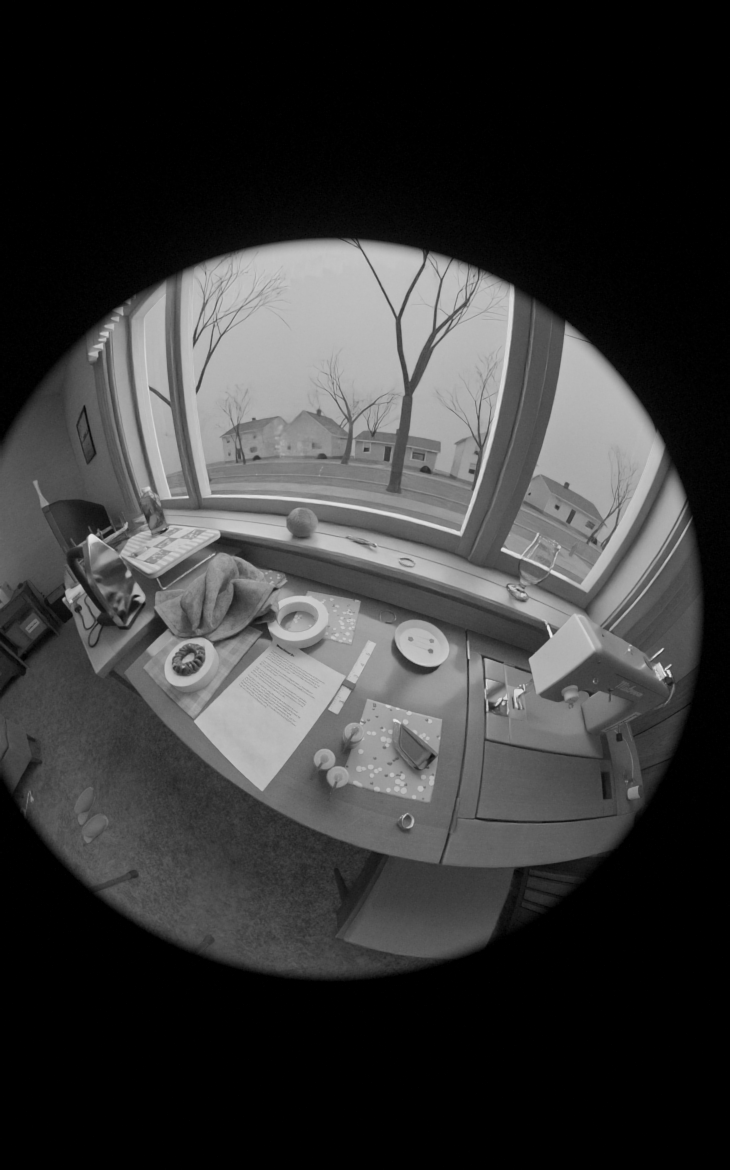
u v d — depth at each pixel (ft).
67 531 1.982
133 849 0.962
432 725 0.844
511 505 1.116
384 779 0.674
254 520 1.964
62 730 1.763
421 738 0.801
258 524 1.870
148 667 0.954
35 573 2.693
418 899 0.526
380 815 0.563
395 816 0.555
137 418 1.648
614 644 0.400
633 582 0.596
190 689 0.872
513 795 0.522
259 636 1.209
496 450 0.930
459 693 0.963
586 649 0.440
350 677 1.039
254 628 1.248
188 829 1.529
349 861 1.504
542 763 0.591
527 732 0.742
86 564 0.718
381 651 1.173
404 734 0.782
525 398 0.558
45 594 3.206
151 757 2.168
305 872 1.365
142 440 1.939
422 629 1.289
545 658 0.678
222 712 0.849
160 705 0.814
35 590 2.789
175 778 2.045
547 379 0.395
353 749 0.775
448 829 0.483
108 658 0.884
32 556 2.456
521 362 0.415
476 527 1.368
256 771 0.674
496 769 0.637
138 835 1.169
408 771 0.693
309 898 1.069
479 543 1.384
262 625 1.281
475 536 1.417
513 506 1.112
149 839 1.197
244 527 1.818
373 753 0.761
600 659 0.385
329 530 1.765
